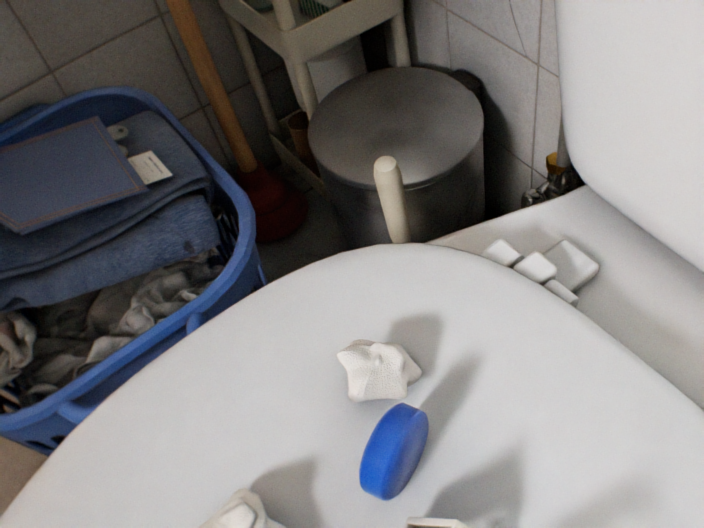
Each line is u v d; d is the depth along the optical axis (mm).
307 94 756
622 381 329
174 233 585
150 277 652
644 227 417
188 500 302
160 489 306
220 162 978
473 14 707
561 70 390
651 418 316
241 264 560
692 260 396
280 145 962
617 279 421
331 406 326
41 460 771
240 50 854
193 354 352
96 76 764
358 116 697
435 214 715
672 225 385
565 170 726
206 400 333
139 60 792
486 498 295
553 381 329
